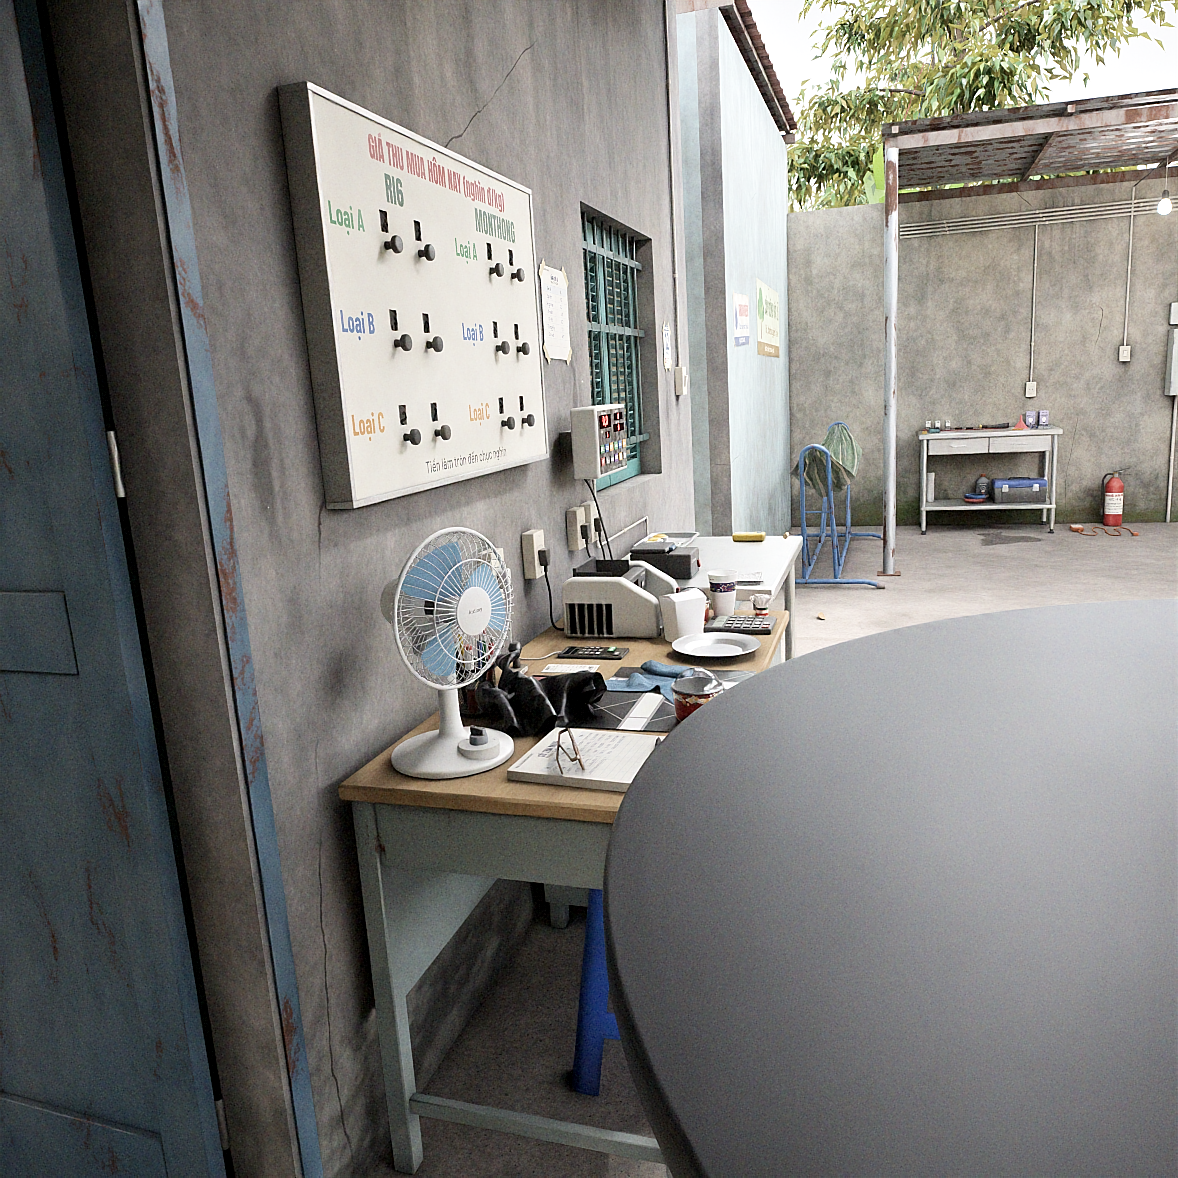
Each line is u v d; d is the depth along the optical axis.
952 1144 0.271
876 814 0.475
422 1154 1.729
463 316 1.948
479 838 1.510
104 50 1.178
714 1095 0.295
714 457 5.457
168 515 1.302
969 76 10.179
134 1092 1.536
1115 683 0.643
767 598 2.420
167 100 1.215
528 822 1.476
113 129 1.198
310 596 1.530
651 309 3.707
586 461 2.559
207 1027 1.633
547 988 2.208
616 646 2.268
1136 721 0.574
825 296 8.149
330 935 1.591
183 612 1.330
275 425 1.440
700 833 0.467
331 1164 1.599
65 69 1.201
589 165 2.901
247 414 1.378
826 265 8.093
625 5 3.271
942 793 0.494
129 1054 1.519
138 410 1.279
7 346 1.288
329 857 1.587
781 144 7.711
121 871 1.417
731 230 5.406
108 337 1.269
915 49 12.751
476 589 1.539
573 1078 1.892
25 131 1.187
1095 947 0.358
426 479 1.799
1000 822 0.459
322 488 1.560
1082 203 7.429
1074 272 7.546
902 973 0.349
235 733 1.358
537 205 2.484
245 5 1.367
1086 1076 0.294
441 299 1.853
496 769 1.573
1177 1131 0.271
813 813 0.480
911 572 6.431
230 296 1.341
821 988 0.344
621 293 3.426
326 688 1.575
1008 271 7.686
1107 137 6.371
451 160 1.890
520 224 2.239
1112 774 0.504
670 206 3.944
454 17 2.011
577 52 2.785
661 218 3.794
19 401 1.302
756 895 0.408
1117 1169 0.260
